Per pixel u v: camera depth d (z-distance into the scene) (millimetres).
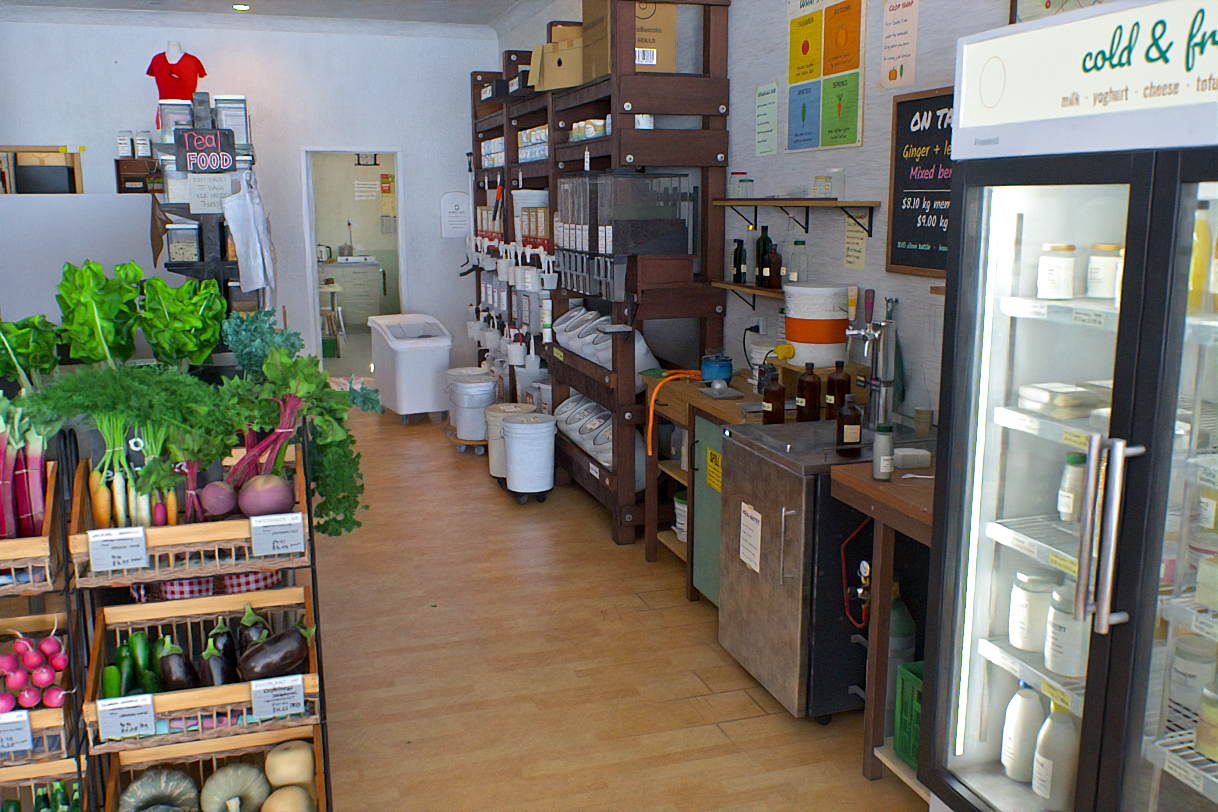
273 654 2438
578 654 3917
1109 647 1888
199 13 8725
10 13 8381
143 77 8778
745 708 3495
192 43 8845
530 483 5775
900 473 3024
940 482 2348
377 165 13493
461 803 2944
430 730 3353
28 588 2275
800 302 3814
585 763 3154
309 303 9503
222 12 8724
